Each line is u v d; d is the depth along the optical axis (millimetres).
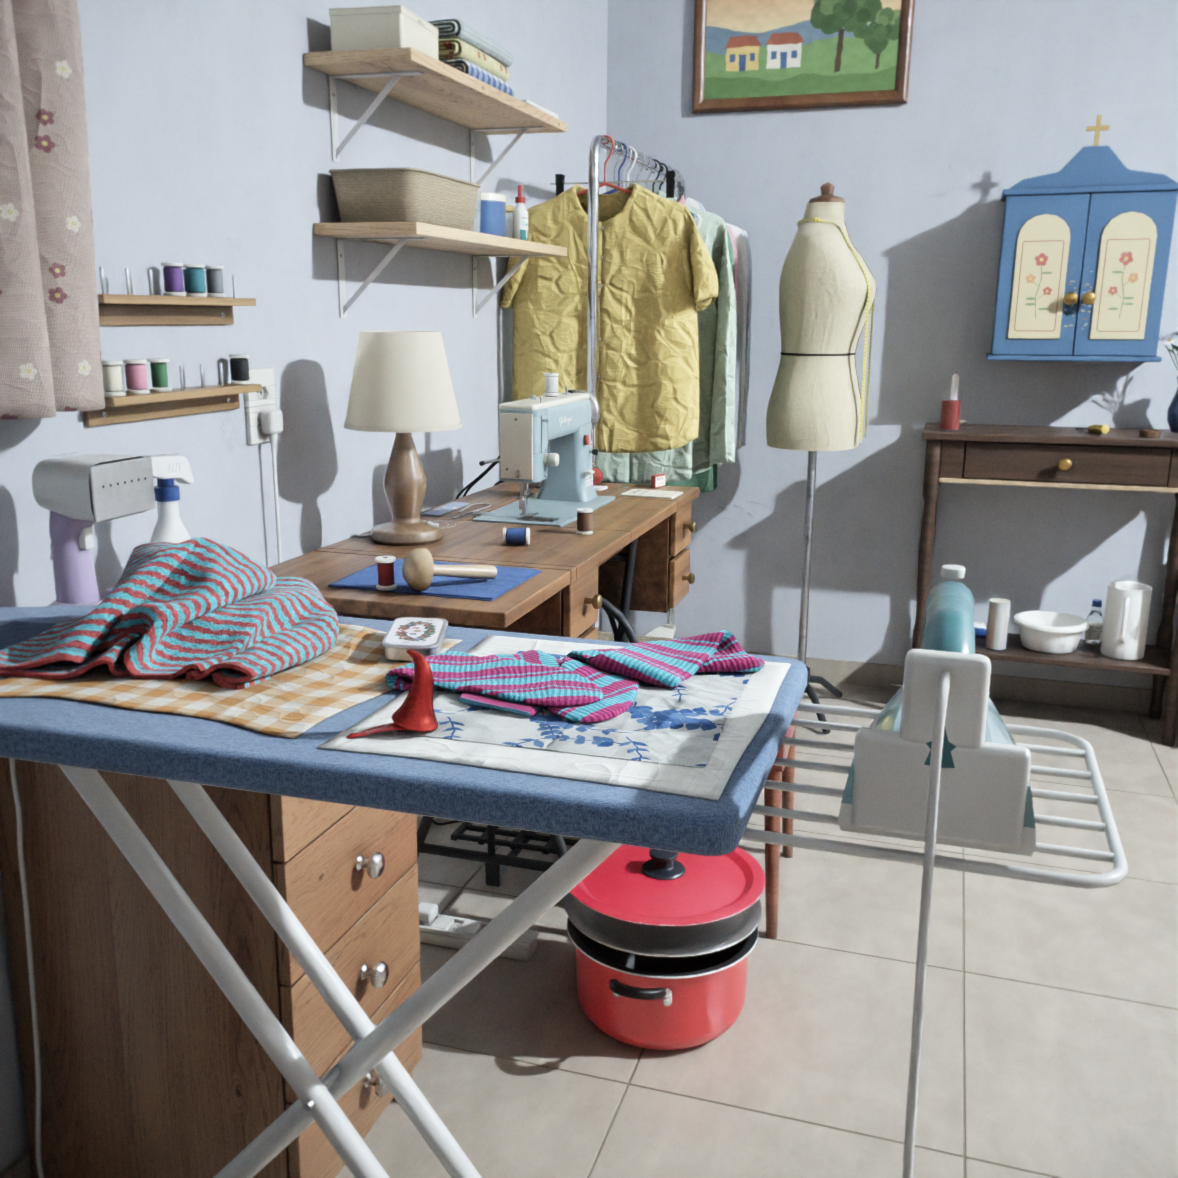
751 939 1897
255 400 1885
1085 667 3230
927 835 671
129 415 1607
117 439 1599
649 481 3142
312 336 2053
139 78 1593
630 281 2761
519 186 2636
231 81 1784
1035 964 2130
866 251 3429
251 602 1042
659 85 3501
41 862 1422
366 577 1747
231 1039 1394
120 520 1617
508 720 853
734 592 3778
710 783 743
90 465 1321
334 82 2057
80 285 1338
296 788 779
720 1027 1862
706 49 3426
